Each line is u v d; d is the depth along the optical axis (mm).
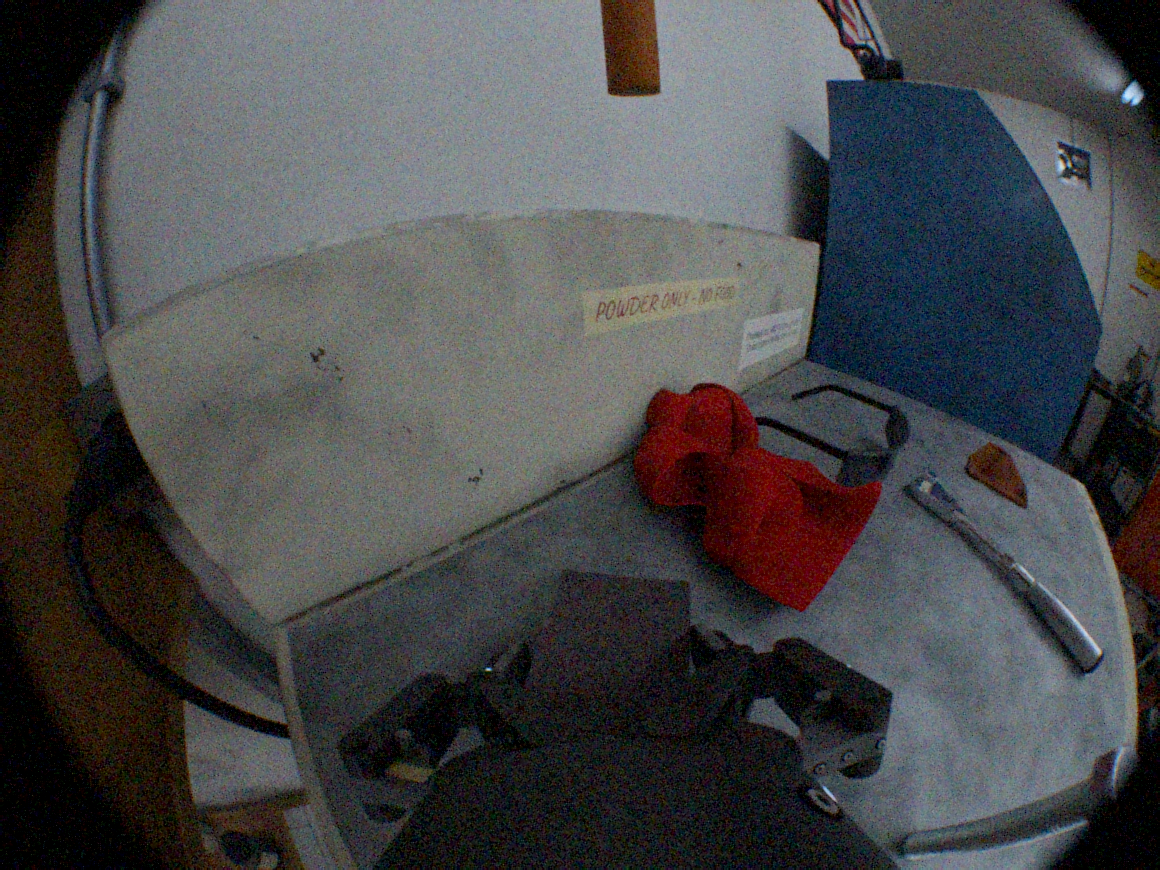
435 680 93
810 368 502
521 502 249
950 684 95
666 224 236
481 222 156
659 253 244
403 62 158
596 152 319
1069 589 93
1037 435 316
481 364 190
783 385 441
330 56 115
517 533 230
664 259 249
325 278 117
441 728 84
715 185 457
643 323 261
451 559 208
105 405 71
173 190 83
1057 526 149
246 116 99
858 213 481
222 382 97
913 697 100
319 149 159
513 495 242
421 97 188
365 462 162
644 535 228
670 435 258
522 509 255
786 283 404
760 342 405
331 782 71
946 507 198
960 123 234
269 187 146
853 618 153
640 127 335
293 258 103
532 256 183
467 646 155
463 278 163
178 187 85
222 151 100
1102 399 871
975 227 313
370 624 157
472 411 197
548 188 307
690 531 229
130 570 84
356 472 160
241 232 146
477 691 88
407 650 147
